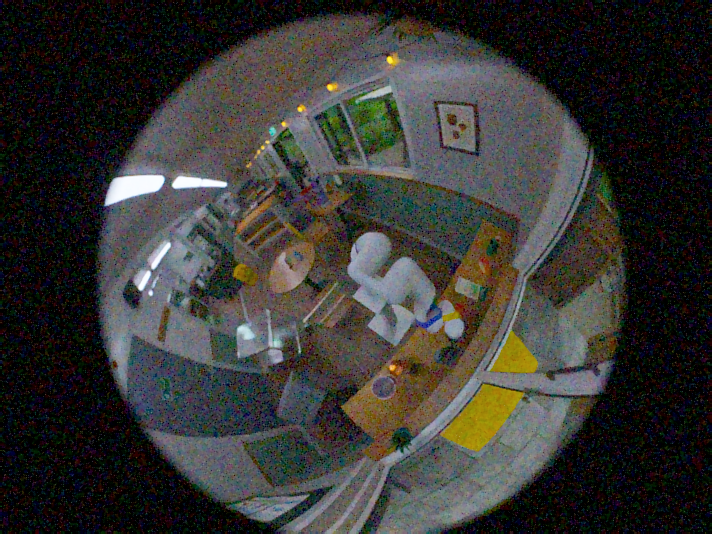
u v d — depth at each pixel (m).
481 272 0.840
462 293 0.809
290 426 1.150
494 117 0.319
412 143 0.976
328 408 0.988
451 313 0.493
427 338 0.785
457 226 1.395
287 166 3.167
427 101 0.528
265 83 0.344
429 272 1.822
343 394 1.205
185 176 0.759
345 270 2.259
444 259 1.834
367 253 0.456
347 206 2.866
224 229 4.727
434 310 0.545
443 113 0.546
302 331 1.983
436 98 0.465
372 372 1.467
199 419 0.363
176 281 2.833
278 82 0.430
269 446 0.686
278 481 0.332
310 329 1.961
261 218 2.957
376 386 0.609
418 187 1.381
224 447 0.330
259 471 0.334
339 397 1.139
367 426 0.616
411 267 0.416
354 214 2.892
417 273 0.422
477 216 1.101
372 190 1.958
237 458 0.321
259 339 1.191
